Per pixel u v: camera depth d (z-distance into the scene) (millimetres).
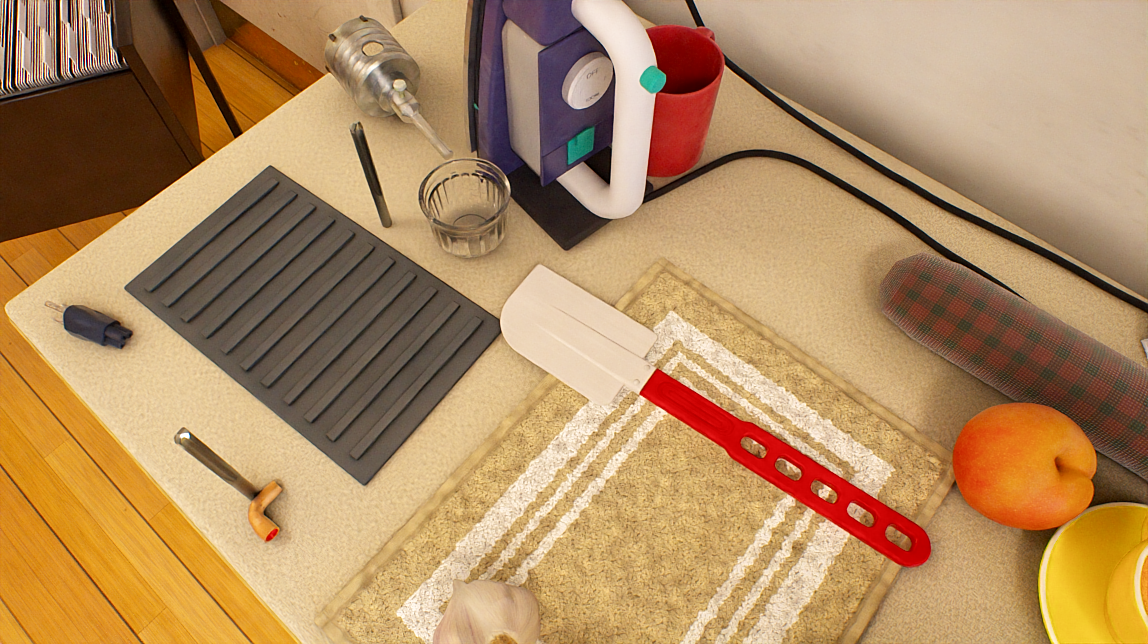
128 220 638
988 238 622
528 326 573
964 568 493
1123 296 587
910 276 544
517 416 544
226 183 657
